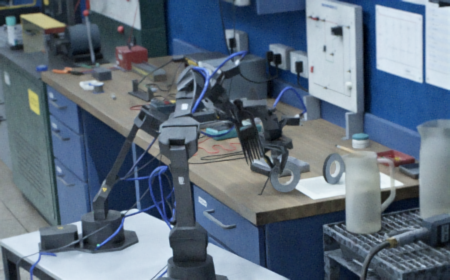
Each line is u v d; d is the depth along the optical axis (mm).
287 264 3589
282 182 3762
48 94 5764
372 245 3312
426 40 3788
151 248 3612
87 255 3584
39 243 3686
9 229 6470
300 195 3621
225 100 3314
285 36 4779
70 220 5801
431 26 3745
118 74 5593
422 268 3080
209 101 3388
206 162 4025
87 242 3647
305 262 3610
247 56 4916
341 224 3472
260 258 3565
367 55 4172
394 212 3530
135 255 3560
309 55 4460
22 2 9129
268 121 3529
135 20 6069
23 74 6243
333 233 3399
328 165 3669
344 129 4362
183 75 3274
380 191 3620
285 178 3803
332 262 3467
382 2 4008
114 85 5354
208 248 3583
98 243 3628
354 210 3618
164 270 3425
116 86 5331
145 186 4716
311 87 4493
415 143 3912
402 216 3541
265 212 3496
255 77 4855
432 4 3716
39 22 6161
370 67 4168
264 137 3586
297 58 4603
